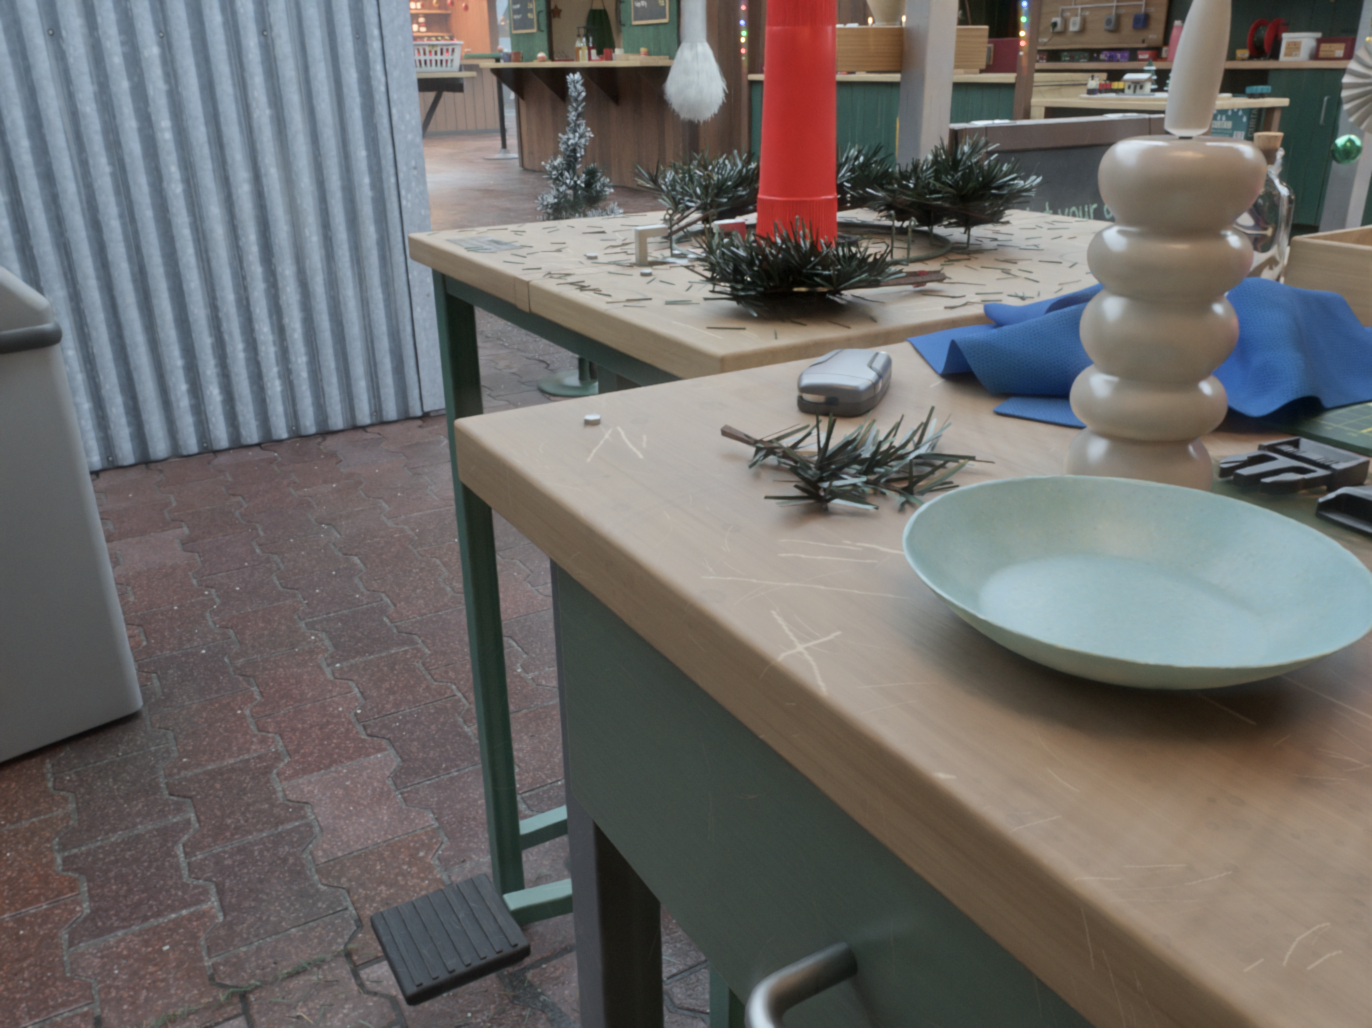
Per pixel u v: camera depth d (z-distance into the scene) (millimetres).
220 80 2657
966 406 494
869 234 981
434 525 2451
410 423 3147
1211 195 326
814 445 448
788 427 470
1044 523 342
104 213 2622
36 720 1626
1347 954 191
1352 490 369
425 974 917
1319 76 5582
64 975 1248
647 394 520
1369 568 334
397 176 2946
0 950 1283
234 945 1286
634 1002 585
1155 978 196
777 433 463
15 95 2466
